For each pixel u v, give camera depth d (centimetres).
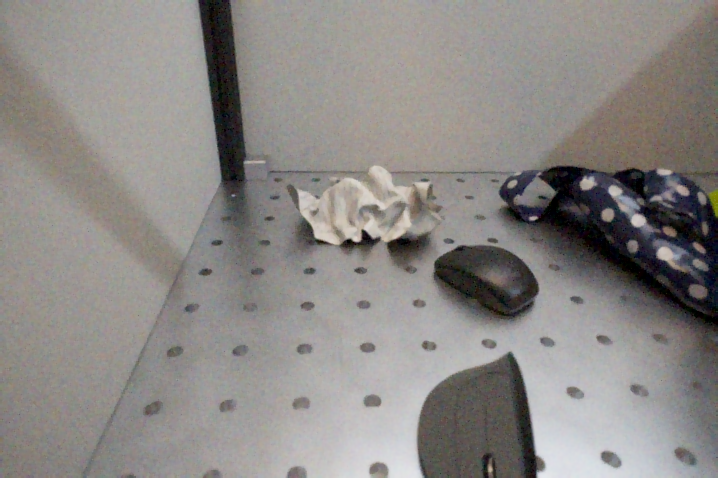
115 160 32.5
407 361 37.1
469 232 54.4
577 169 60.9
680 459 31.8
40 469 24.2
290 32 57.8
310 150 65.6
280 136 64.3
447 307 42.9
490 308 43.0
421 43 59.6
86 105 28.7
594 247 52.6
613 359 38.0
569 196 56.1
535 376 36.2
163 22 41.9
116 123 32.7
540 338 39.9
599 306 43.7
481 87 63.0
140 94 36.8
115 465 28.9
